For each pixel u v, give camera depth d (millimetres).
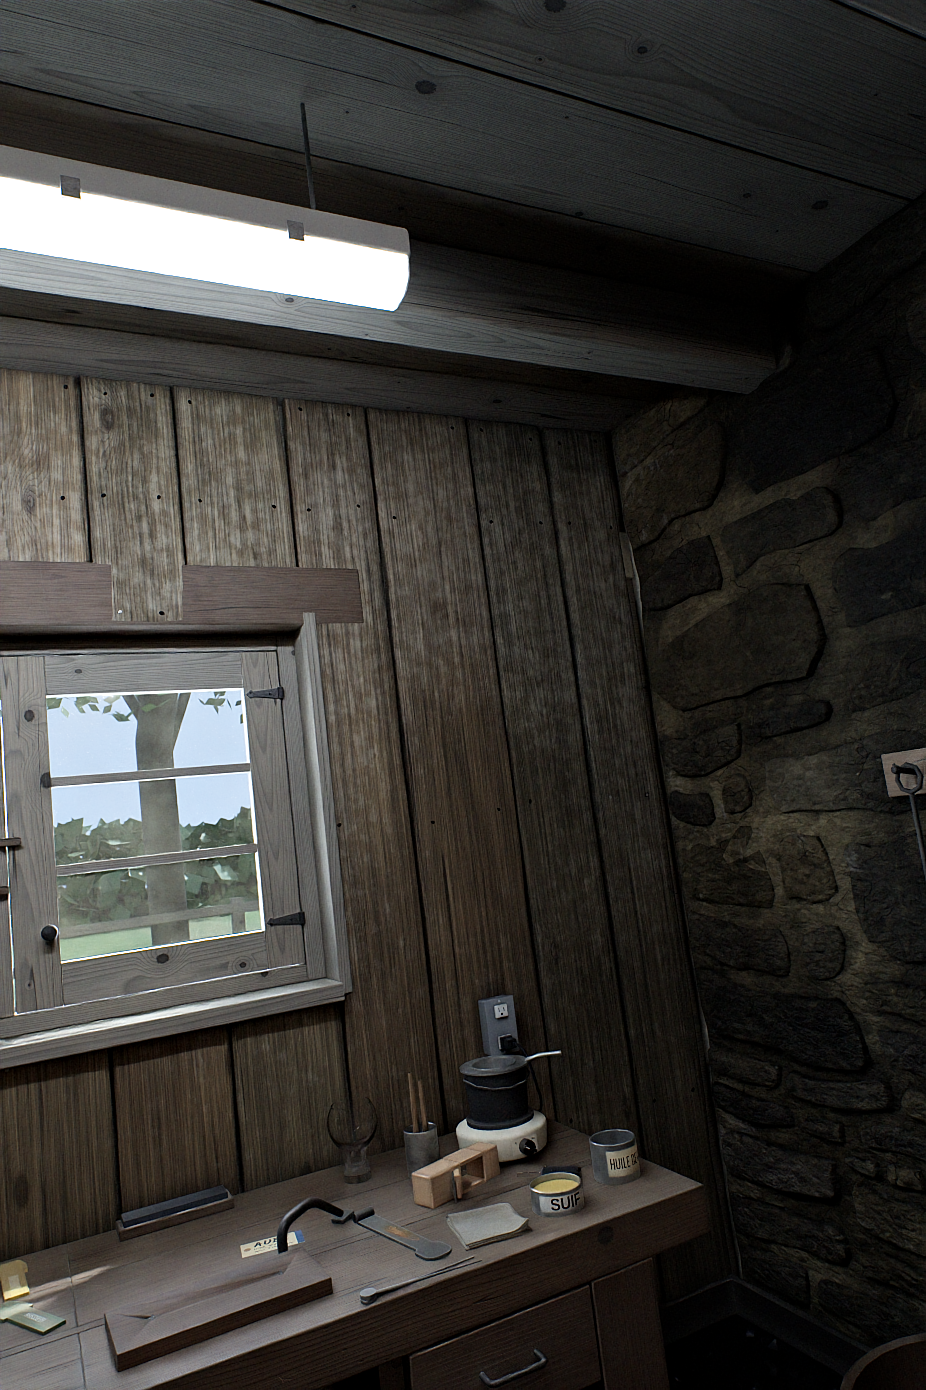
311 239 1330
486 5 1295
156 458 2138
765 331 2166
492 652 2444
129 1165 1848
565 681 2534
